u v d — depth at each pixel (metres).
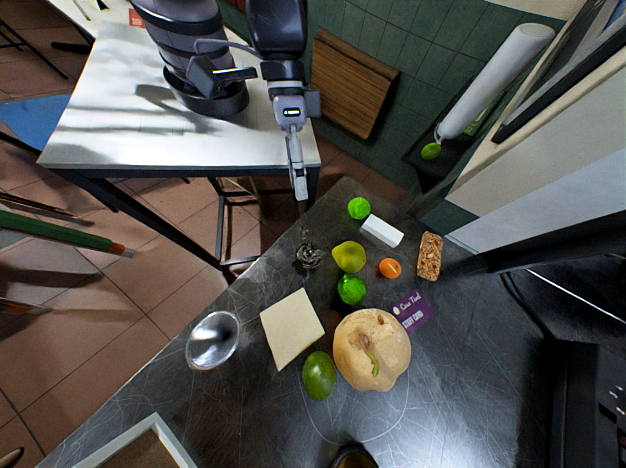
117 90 0.578
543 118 0.320
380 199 0.548
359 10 1.285
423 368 0.369
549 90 0.333
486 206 0.407
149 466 0.261
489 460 0.359
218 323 0.322
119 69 0.617
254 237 1.446
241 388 0.327
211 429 0.307
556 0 0.931
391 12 1.204
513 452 0.368
